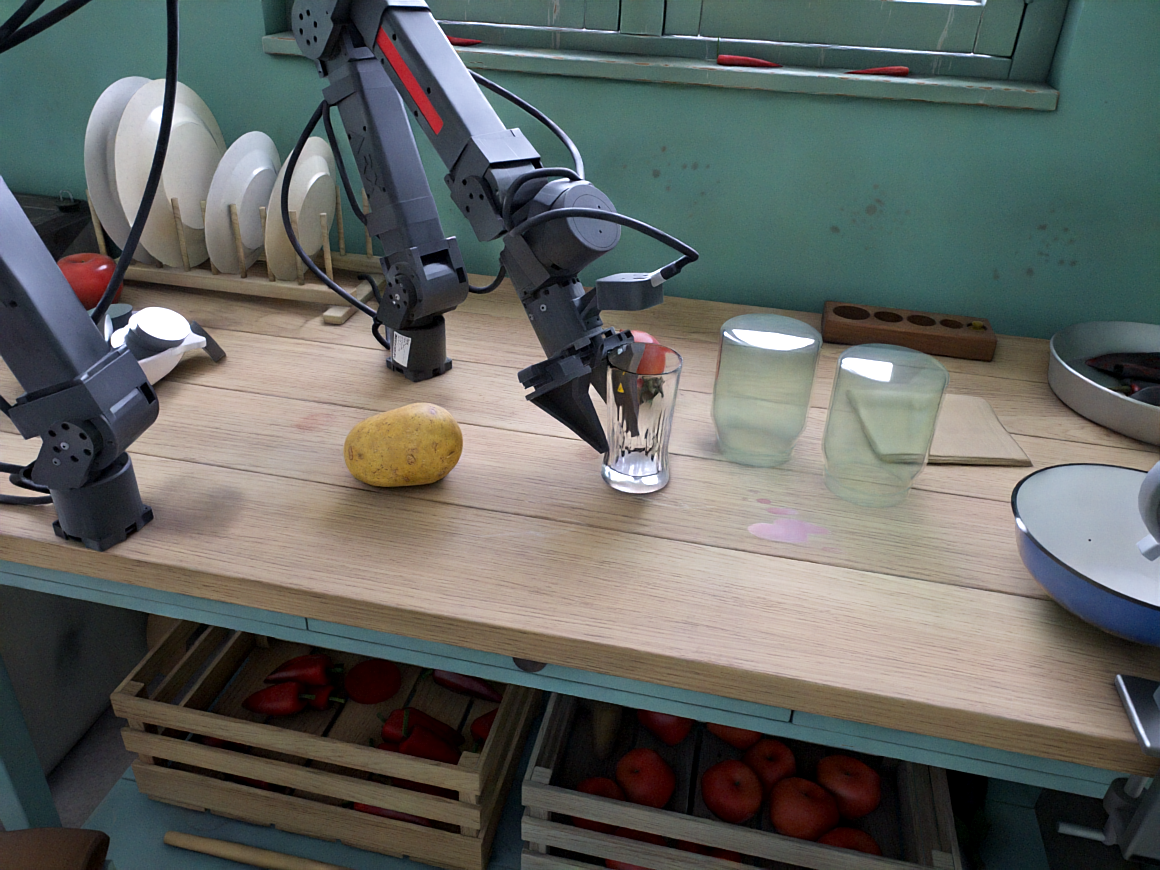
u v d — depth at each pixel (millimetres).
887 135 1102
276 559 711
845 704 619
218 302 1157
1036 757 715
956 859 960
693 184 1182
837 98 1094
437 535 745
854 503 808
